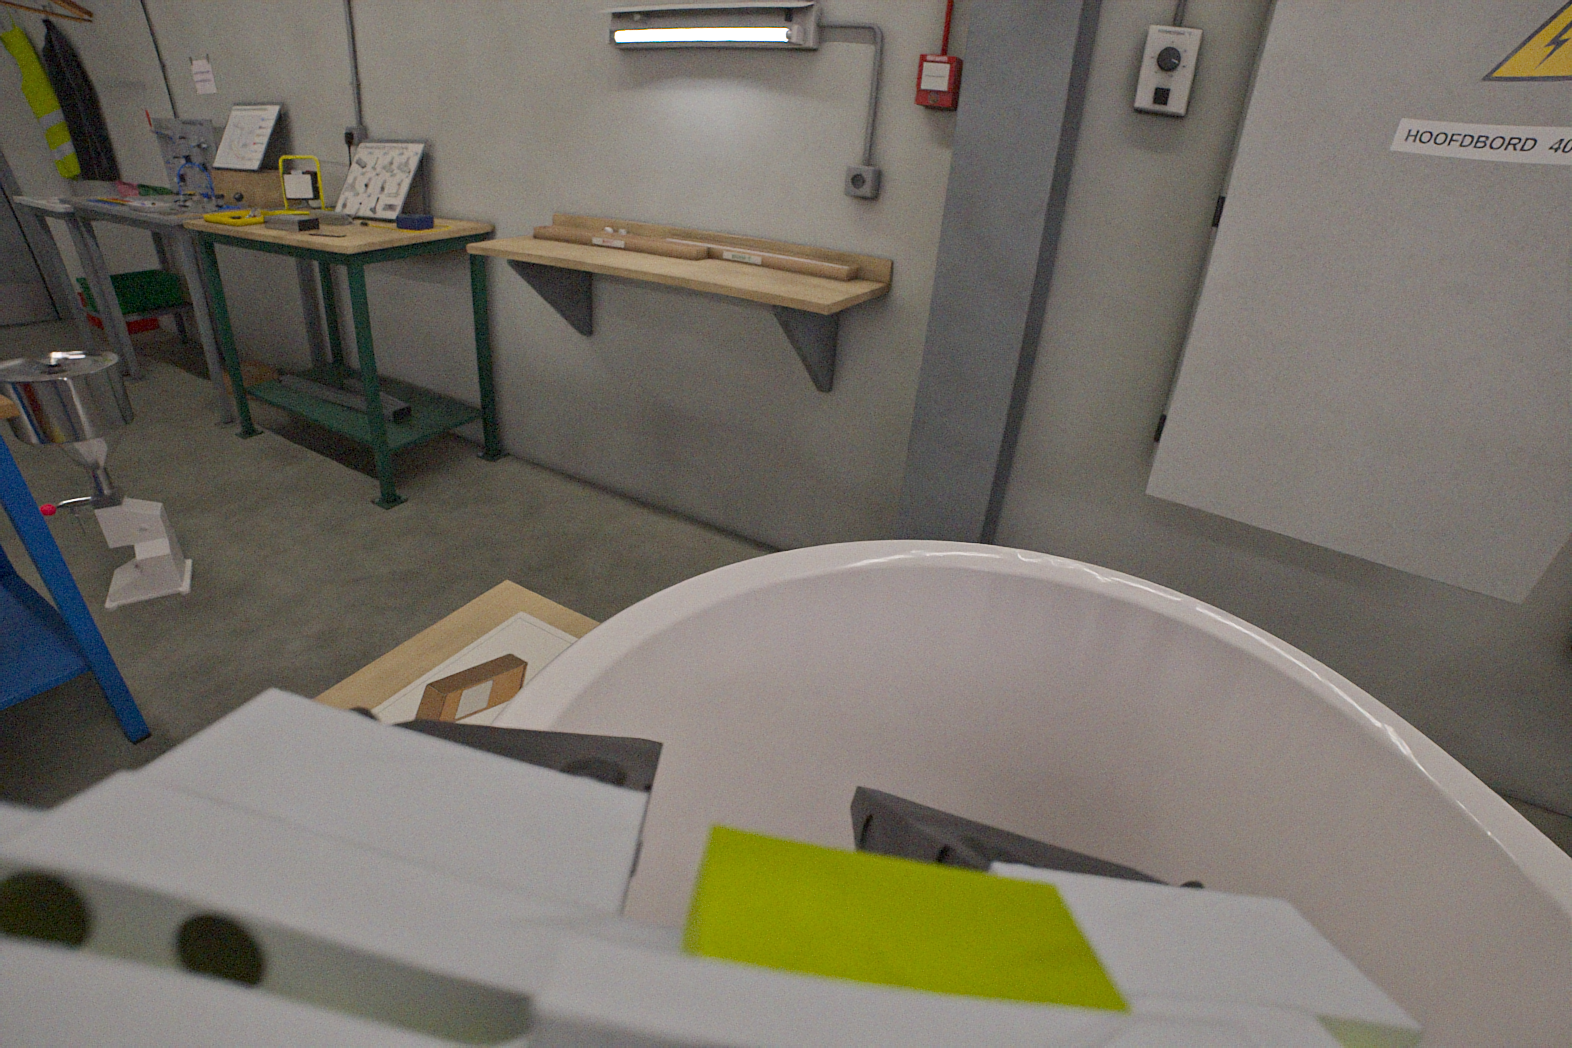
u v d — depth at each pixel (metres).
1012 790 0.304
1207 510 1.508
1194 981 0.063
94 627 1.314
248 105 2.895
